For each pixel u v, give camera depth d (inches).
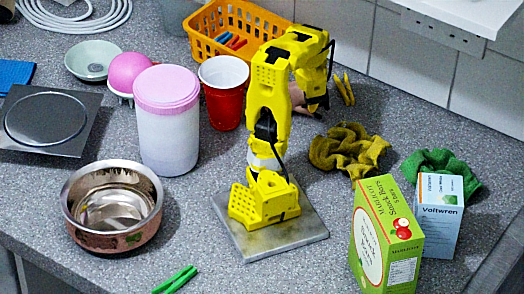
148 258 64.27
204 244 65.10
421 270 64.02
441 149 71.16
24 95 71.15
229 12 80.26
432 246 63.96
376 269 59.34
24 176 68.78
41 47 77.69
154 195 65.72
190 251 64.70
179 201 67.51
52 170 69.19
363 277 61.92
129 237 63.20
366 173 69.50
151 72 66.31
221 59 70.82
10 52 77.24
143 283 62.96
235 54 72.95
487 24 54.89
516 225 66.43
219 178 68.95
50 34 78.74
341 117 73.15
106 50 76.38
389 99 74.50
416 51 72.25
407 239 56.79
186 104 64.88
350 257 63.62
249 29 79.60
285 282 63.19
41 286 73.94
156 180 65.17
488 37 55.08
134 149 70.65
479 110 72.17
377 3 71.73
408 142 71.57
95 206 66.76
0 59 76.11
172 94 64.94
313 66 67.93
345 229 66.14
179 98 64.67
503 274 63.82
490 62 69.33
